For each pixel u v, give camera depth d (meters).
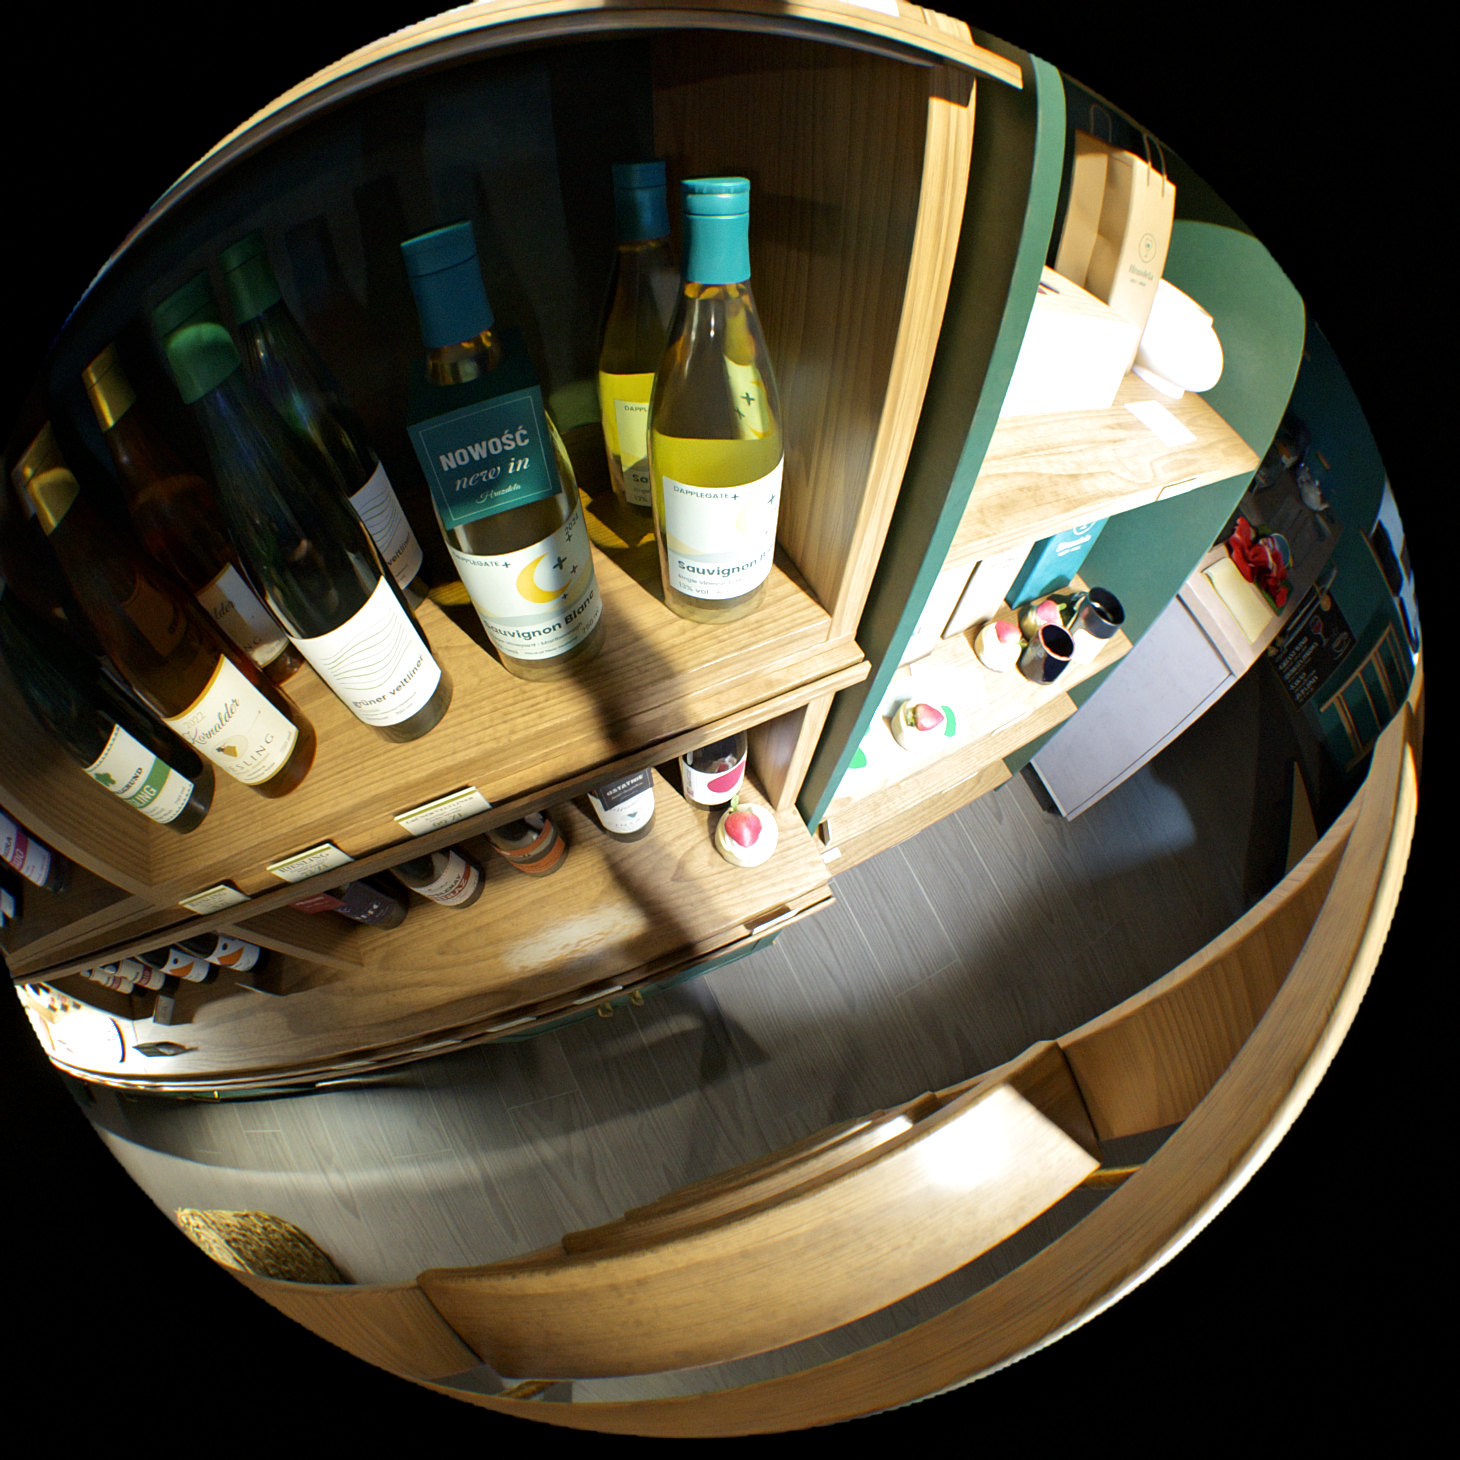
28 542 0.196
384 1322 0.099
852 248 0.225
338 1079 1.182
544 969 0.687
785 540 0.455
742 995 1.343
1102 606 0.869
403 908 0.704
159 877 0.327
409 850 0.393
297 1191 0.952
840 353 0.283
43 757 0.214
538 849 0.663
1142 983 1.243
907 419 0.285
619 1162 1.124
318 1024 0.628
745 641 0.422
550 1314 0.150
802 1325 0.146
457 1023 0.648
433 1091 1.197
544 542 0.302
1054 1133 0.188
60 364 0.146
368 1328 0.084
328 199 0.246
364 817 0.385
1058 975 1.299
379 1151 1.085
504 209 0.333
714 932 0.720
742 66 0.180
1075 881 1.428
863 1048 1.258
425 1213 0.998
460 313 0.199
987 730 0.859
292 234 0.255
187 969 0.571
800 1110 1.187
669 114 0.275
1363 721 1.192
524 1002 0.666
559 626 0.361
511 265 0.382
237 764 0.313
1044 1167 0.179
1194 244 0.362
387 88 0.168
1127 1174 0.161
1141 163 0.213
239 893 0.354
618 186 0.247
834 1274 0.163
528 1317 0.147
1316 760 1.523
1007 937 1.370
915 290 0.212
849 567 0.383
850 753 0.610
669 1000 1.340
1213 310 0.425
